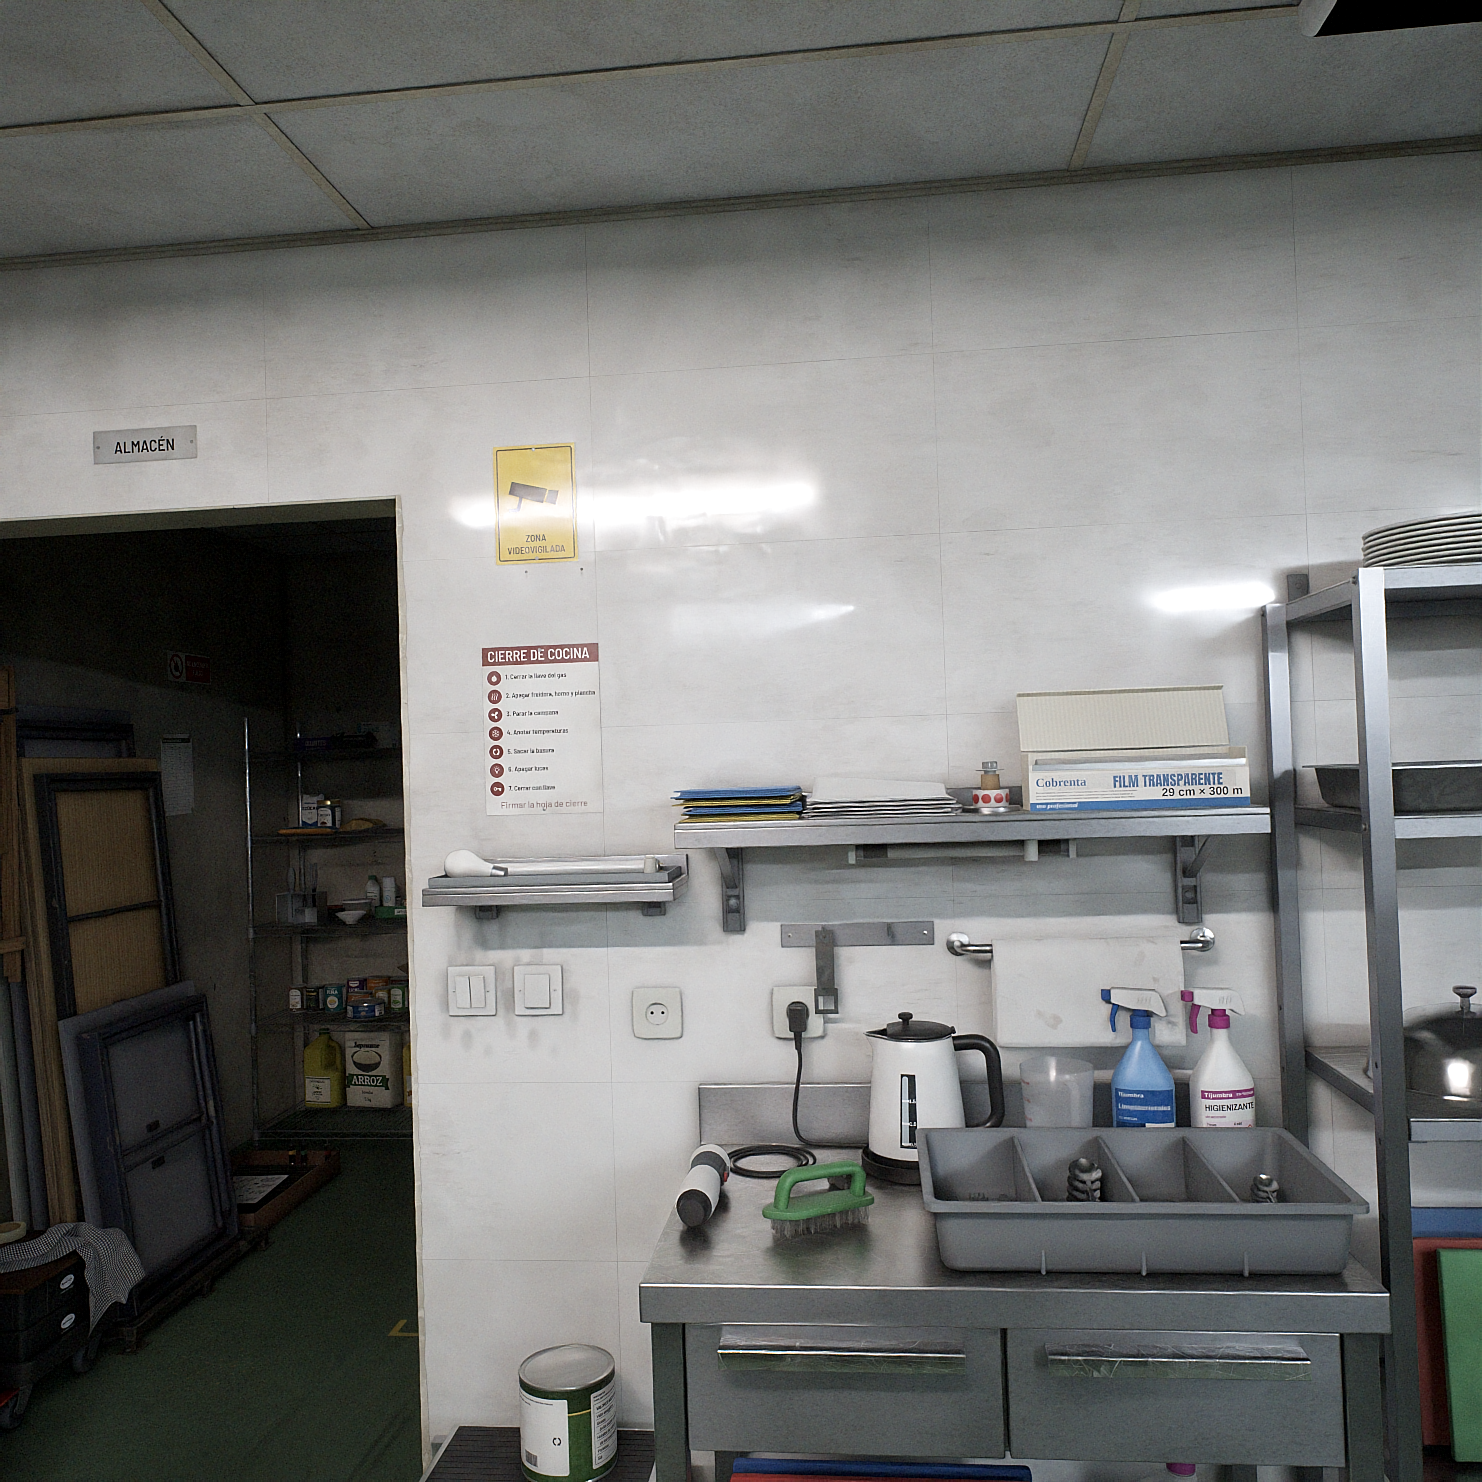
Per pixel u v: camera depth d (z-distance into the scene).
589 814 2.202
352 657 5.485
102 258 2.318
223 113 1.840
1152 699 2.028
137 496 2.305
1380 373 2.069
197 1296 3.769
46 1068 3.513
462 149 1.977
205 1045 4.077
